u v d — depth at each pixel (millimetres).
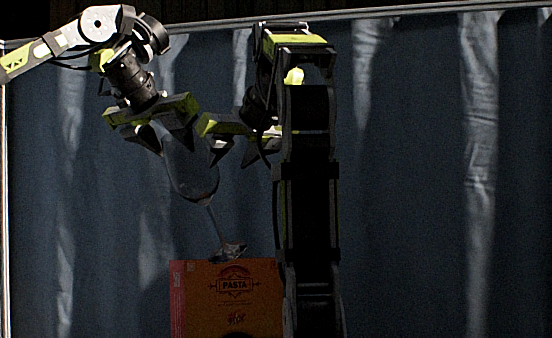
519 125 1951
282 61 1242
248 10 2838
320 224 1262
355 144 2029
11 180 2238
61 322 2175
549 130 1930
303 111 1225
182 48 2151
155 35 1540
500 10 1971
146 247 2132
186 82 2146
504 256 1943
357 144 2028
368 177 2022
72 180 2194
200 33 2143
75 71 2209
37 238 2227
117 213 2161
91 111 2199
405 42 2021
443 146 1982
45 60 1439
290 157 1265
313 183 1266
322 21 2034
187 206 2132
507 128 1957
